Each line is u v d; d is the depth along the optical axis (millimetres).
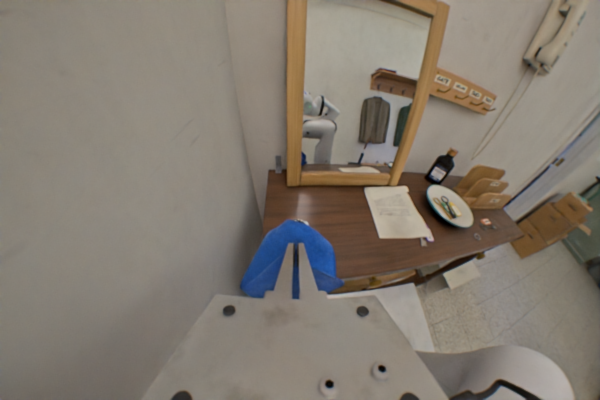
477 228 343
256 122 379
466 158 481
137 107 82
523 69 205
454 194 396
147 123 95
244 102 337
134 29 60
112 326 57
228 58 244
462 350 647
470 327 734
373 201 397
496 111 321
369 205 388
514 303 767
